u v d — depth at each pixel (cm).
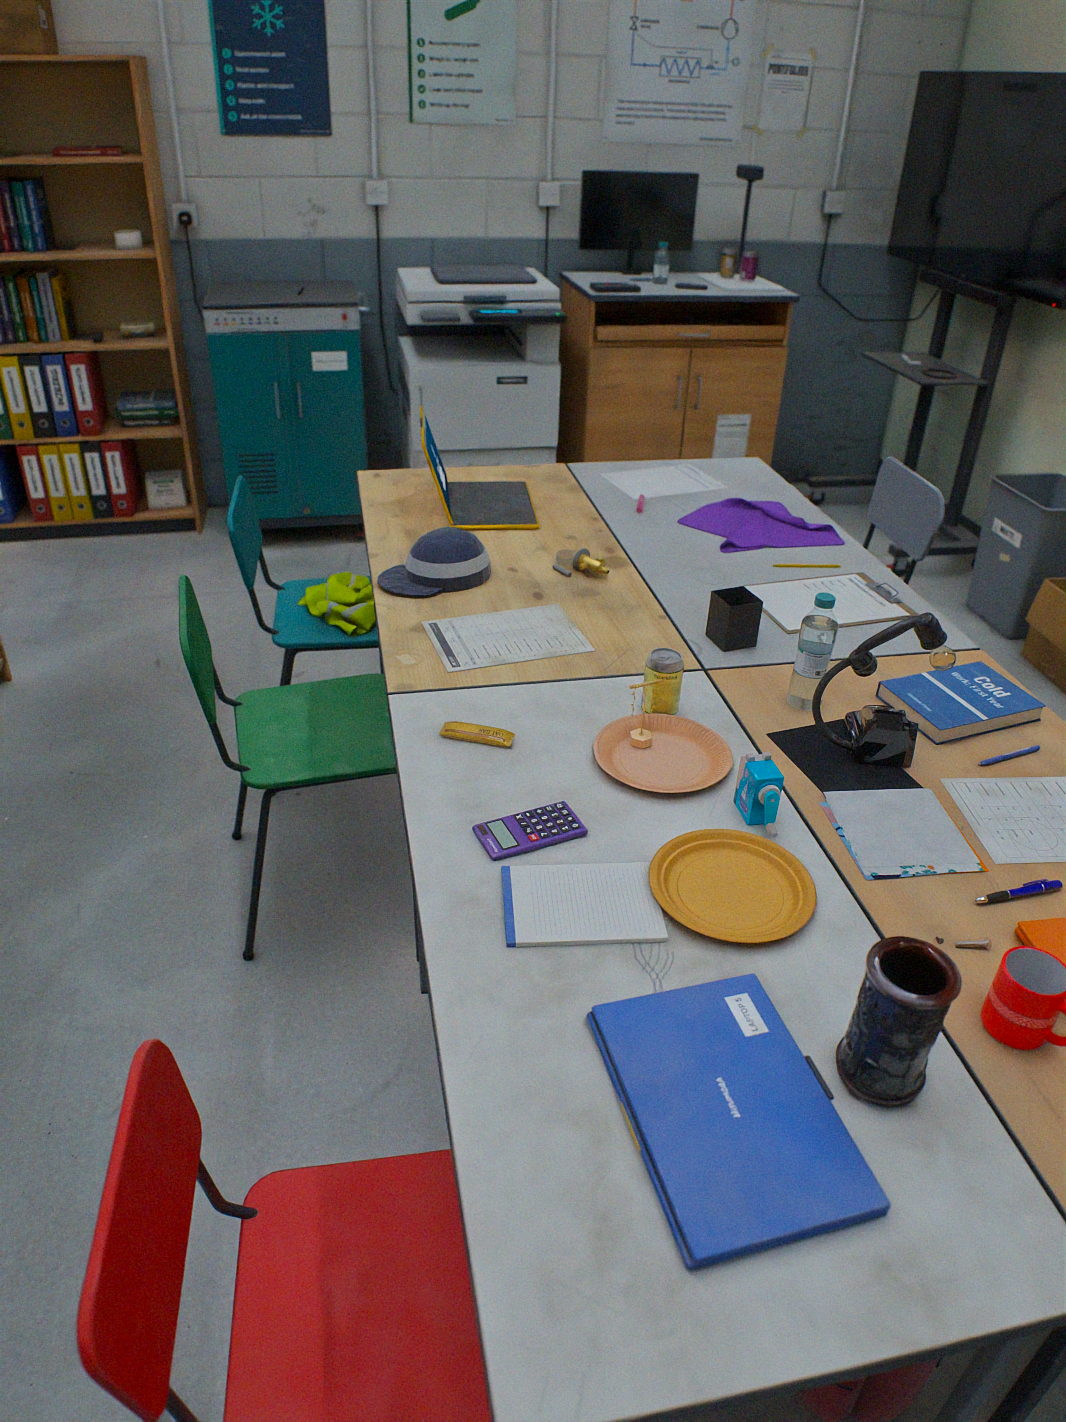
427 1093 192.1
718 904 134.8
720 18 378.5
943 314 408.0
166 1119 107.5
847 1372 85.2
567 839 145.0
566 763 161.8
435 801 152.3
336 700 227.8
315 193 385.2
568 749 165.2
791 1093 107.2
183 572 386.9
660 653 170.9
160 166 369.3
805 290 444.3
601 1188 99.5
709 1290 90.9
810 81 397.2
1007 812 154.1
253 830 257.2
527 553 232.3
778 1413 145.4
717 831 145.2
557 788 156.0
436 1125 186.2
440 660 188.8
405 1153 181.0
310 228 391.6
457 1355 110.8
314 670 326.6
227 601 366.8
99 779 273.1
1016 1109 108.4
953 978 101.7
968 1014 119.8
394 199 392.0
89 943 221.7
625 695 180.2
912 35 394.8
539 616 204.9
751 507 260.7
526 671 186.3
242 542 239.8
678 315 421.7
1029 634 345.9
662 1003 117.4
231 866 245.2
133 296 391.0
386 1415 105.1
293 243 393.3
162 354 404.9
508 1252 93.5
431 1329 113.1
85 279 384.0
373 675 237.7
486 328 413.8
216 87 358.8
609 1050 111.7
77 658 328.5
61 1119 183.7
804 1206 96.0
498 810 150.9
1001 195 355.4
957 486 409.9
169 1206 103.6
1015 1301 90.3
